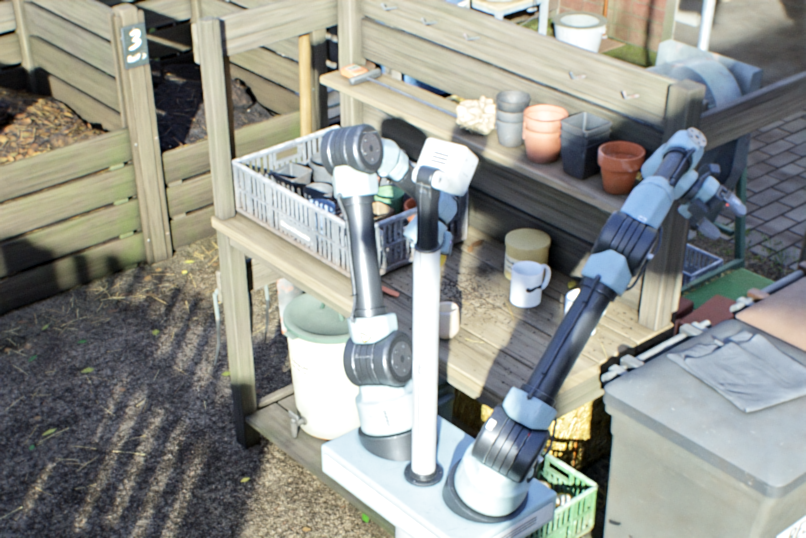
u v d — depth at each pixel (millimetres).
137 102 4886
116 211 5083
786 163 6005
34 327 4901
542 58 3187
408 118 3449
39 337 4840
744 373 2886
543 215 3410
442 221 3021
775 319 3115
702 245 5350
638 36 7325
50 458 4215
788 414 2773
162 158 5109
